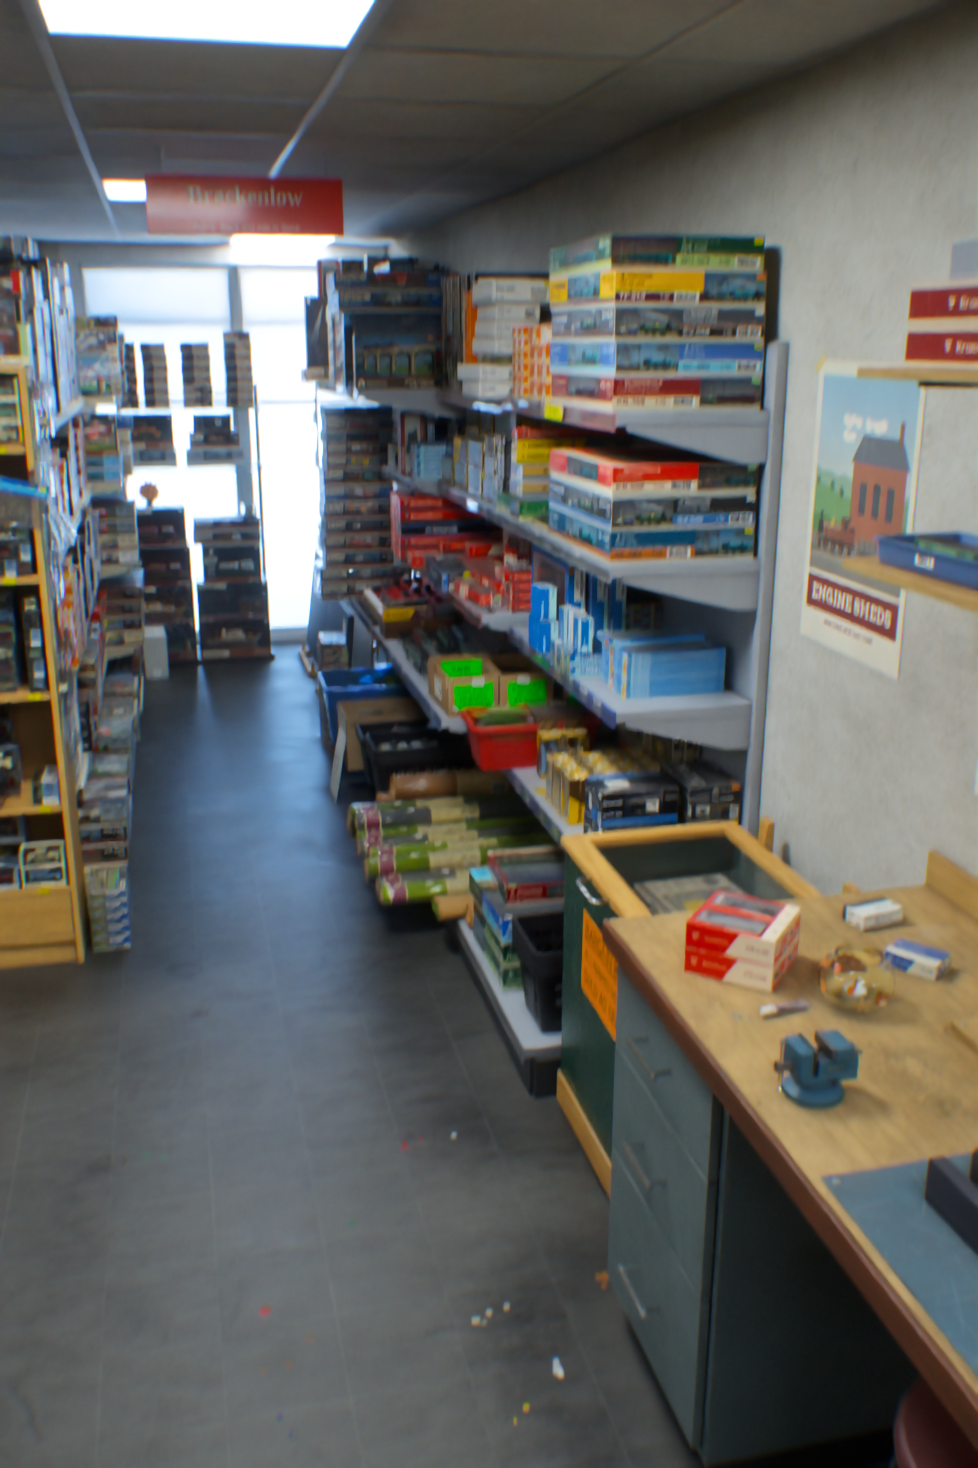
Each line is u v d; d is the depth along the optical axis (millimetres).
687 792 3196
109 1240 2773
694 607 3452
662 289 2834
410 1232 2799
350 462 5724
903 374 2005
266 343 7812
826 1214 1537
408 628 5096
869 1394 2156
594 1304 2588
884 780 2621
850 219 2596
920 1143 1669
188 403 7446
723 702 3140
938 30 2263
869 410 2575
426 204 5457
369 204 5435
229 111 3252
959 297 1979
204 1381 2395
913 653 2485
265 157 4063
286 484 8138
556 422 3845
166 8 2244
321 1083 3365
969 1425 1265
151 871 4715
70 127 3485
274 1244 2762
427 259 6651
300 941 4164
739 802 3230
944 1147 1661
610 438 3796
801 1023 1965
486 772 4820
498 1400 2352
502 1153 3073
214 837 5039
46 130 3514
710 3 2218
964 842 2362
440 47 2553
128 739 5007
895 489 2503
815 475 2810
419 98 3086
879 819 2651
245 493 8040
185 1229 2808
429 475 4817
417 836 4372
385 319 4676
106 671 6116
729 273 2860
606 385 2911
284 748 6144
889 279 2473
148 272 7546
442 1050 3522
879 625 2596
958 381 1867
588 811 3266
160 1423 2300
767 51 2581
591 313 2977
